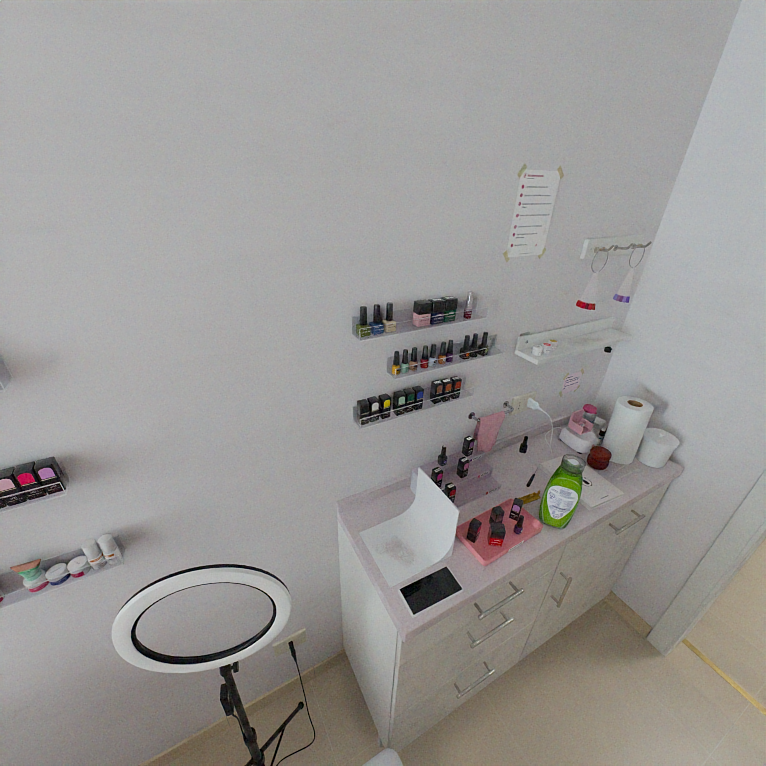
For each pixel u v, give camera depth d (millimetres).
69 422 677
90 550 766
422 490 1066
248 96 594
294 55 599
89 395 673
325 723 1382
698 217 1192
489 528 1029
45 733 971
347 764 1287
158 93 543
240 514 962
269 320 772
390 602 890
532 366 1296
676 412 1369
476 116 793
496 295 1058
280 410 881
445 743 1341
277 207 685
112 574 859
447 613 889
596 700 1462
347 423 1001
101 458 732
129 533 833
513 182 914
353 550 1062
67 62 489
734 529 1277
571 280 1190
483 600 1005
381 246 820
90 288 605
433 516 1041
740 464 1233
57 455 691
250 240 688
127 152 555
